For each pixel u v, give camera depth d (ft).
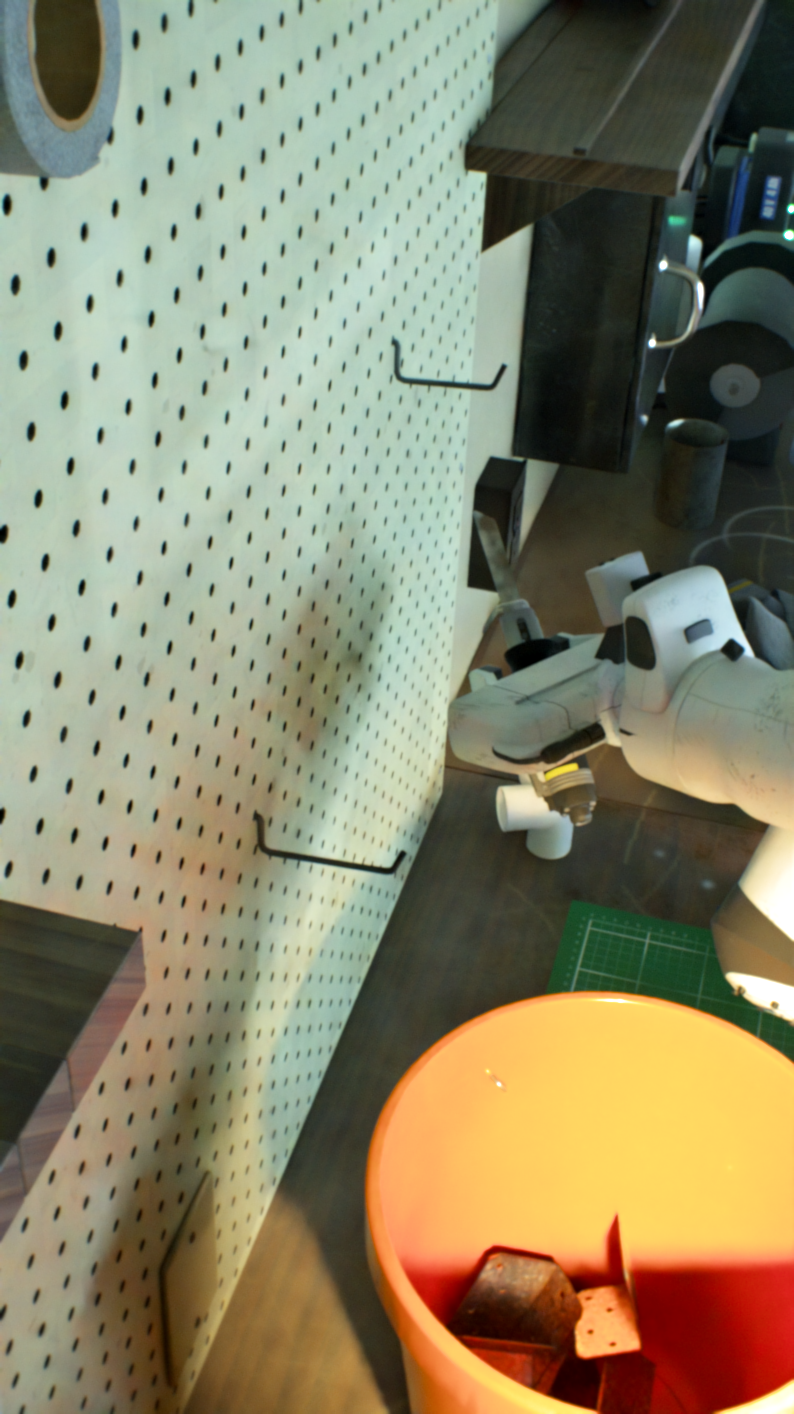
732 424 6.464
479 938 4.398
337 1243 3.593
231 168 2.171
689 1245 3.196
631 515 6.366
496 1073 3.001
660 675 2.984
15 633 1.801
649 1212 3.221
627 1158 3.170
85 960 1.139
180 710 2.397
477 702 3.223
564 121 3.648
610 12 4.523
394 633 3.771
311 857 2.921
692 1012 2.951
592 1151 3.176
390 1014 4.158
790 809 2.790
